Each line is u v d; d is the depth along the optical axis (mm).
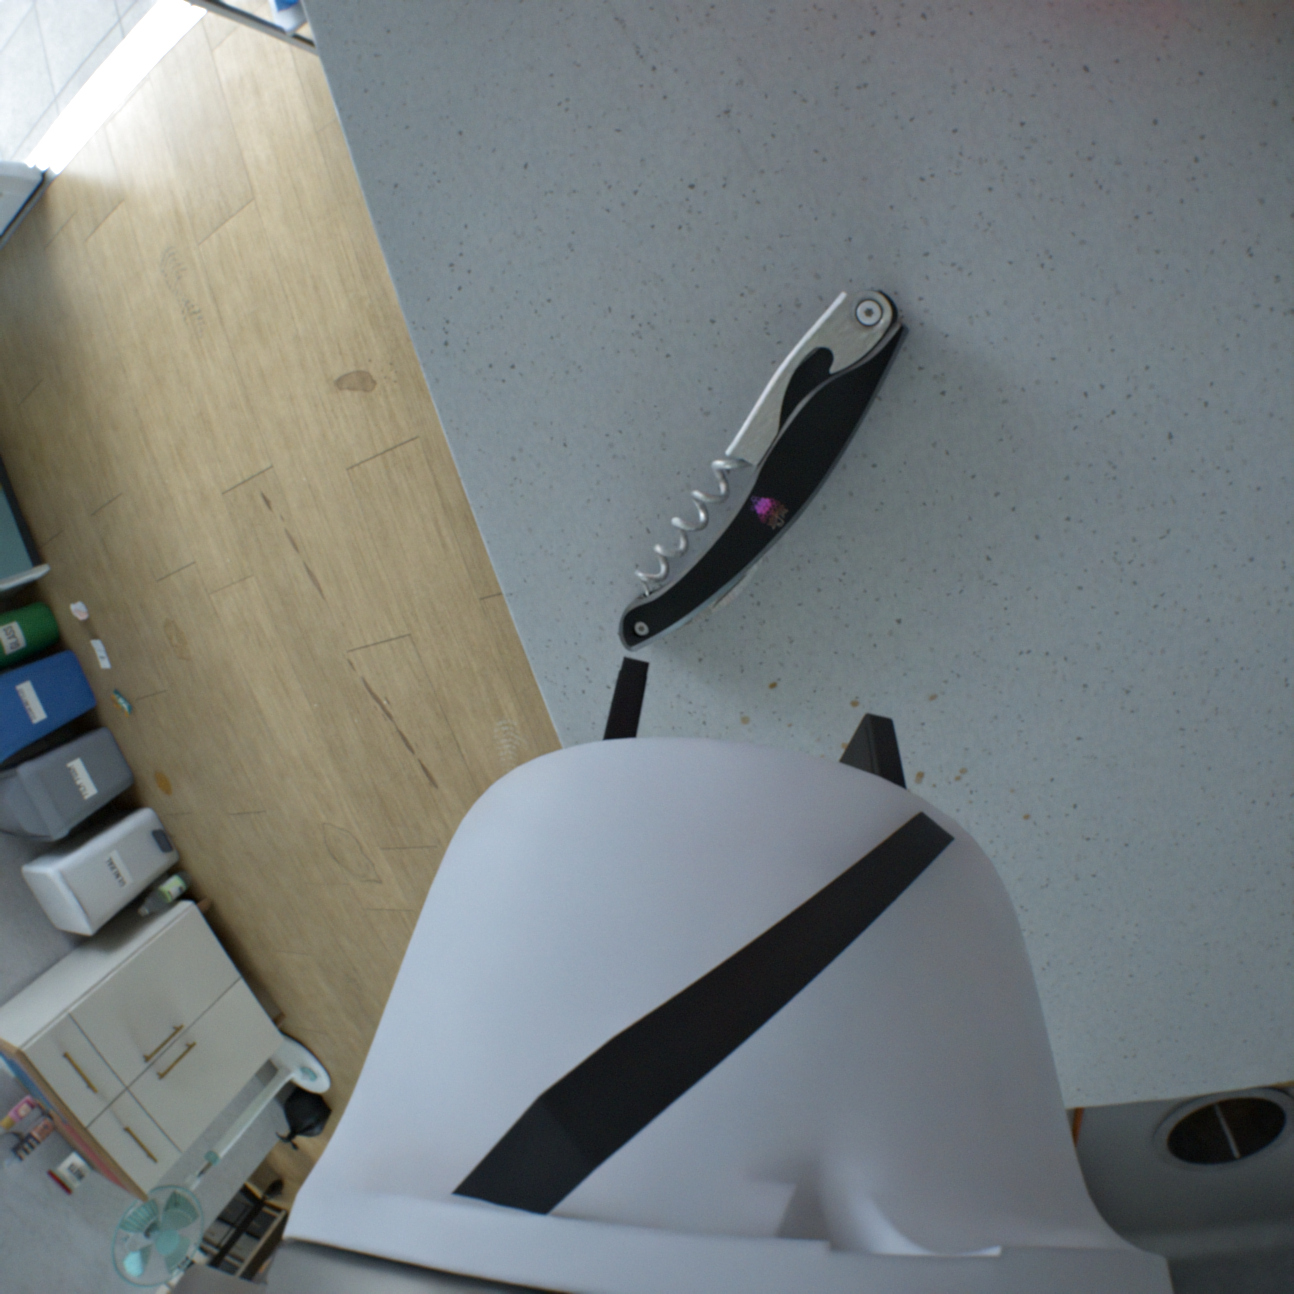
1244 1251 454
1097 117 135
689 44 158
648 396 198
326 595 1420
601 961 55
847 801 71
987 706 198
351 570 1373
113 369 1415
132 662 1769
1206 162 129
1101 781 193
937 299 164
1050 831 204
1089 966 216
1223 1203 469
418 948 65
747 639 215
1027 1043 57
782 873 62
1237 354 143
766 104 159
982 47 137
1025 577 182
